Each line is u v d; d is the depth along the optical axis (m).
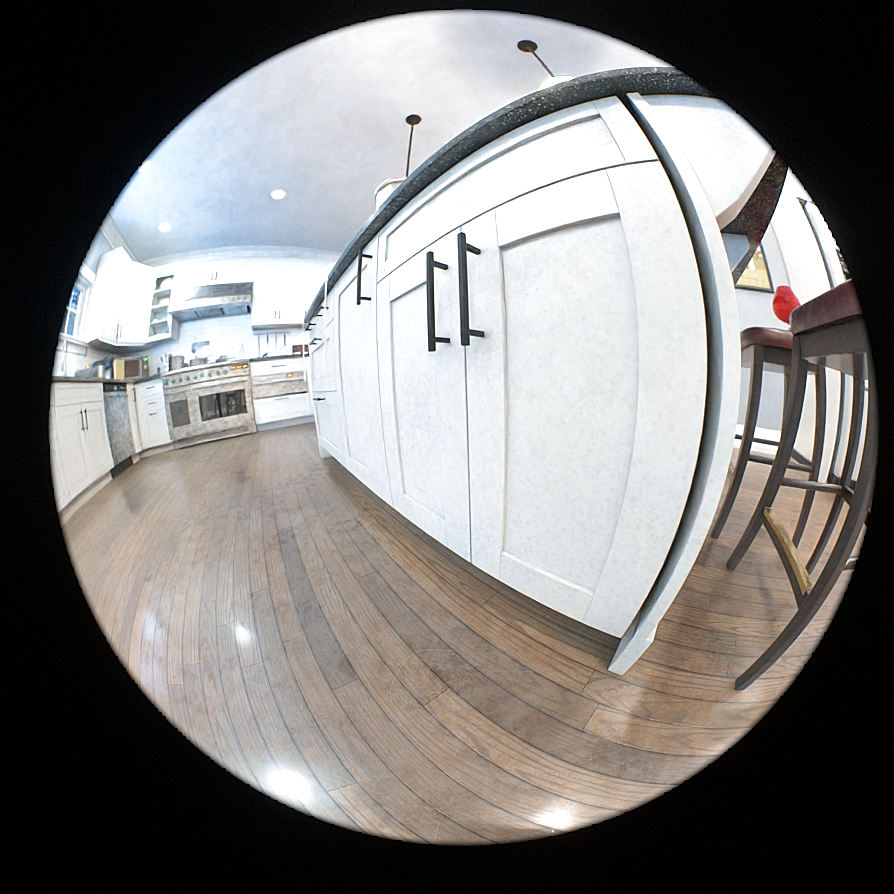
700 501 0.160
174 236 0.812
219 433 1.932
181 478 0.879
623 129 0.093
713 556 0.381
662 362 0.173
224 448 1.619
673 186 0.128
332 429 1.058
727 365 0.125
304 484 1.015
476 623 0.383
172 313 1.249
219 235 1.396
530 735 0.147
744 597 0.208
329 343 0.917
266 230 1.822
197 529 0.508
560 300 0.241
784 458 0.206
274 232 1.939
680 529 0.215
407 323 0.462
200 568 0.354
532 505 0.320
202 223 1.002
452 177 0.291
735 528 0.434
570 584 0.282
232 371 1.933
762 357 0.308
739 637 0.133
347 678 0.237
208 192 0.662
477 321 0.324
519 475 0.329
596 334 0.222
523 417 0.309
